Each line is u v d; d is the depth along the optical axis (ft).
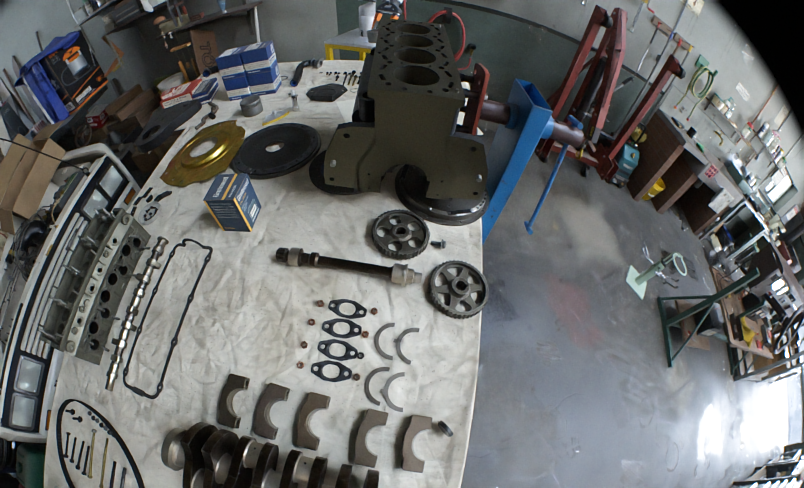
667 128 3.543
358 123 1.460
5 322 3.103
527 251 5.053
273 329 1.941
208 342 1.923
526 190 5.617
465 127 1.871
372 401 1.762
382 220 2.140
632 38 2.351
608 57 2.832
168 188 2.506
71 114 3.633
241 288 2.054
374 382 1.808
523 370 4.309
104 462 1.591
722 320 4.347
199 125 2.820
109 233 1.797
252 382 1.825
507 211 5.387
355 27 4.662
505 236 5.169
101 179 3.229
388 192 2.315
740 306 2.592
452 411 1.729
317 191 2.342
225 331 1.947
